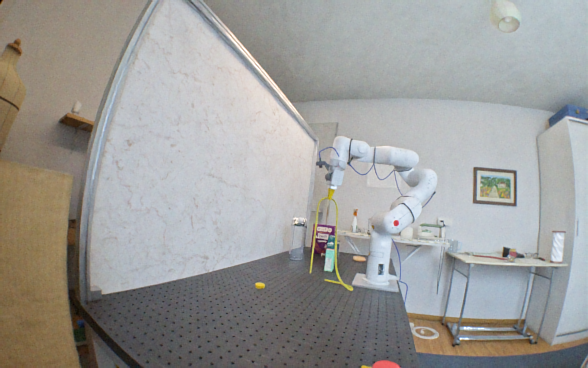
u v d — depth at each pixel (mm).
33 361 90
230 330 424
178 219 661
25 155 625
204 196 769
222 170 852
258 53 1891
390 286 847
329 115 2634
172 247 640
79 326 533
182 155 659
